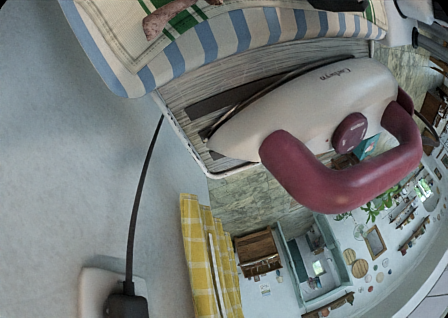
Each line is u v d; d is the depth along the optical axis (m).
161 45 0.090
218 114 0.169
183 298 0.174
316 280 3.277
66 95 0.101
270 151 0.118
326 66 0.120
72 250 0.072
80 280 0.061
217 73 0.134
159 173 0.275
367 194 0.071
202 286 0.173
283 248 3.127
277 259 2.862
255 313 2.299
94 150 0.138
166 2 0.064
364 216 2.670
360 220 2.672
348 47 0.111
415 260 1.031
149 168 0.248
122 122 0.206
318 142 0.121
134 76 0.104
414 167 0.060
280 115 0.124
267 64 0.133
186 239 0.211
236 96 0.153
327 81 0.110
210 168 0.233
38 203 0.056
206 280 0.181
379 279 1.501
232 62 0.128
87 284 0.063
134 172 0.204
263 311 2.280
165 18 0.062
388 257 1.683
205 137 0.179
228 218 2.494
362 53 0.114
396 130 0.091
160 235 0.206
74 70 0.110
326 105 0.107
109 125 0.174
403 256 1.391
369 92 0.091
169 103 0.148
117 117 0.195
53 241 0.058
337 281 3.609
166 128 0.380
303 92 0.119
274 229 3.513
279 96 0.131
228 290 0.249
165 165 0.310
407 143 0.067
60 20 0.057
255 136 0.134
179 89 0.140
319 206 0.086
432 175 1.702
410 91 0.977
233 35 0.095
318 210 0.089
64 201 0.083
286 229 4.024
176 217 0.275
